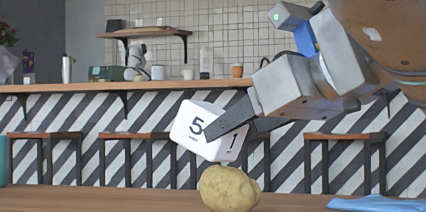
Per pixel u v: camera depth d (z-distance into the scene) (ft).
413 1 2.421
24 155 22.638
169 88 19.902
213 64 30.201
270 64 3.361
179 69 30.809
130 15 31.735
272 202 4.424
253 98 3.439
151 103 20.886
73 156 21.931
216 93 20.090
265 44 29.306
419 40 2.523
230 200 3.823
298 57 3.378
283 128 19.335
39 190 5.256
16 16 30.721
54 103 22.197
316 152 18.982
